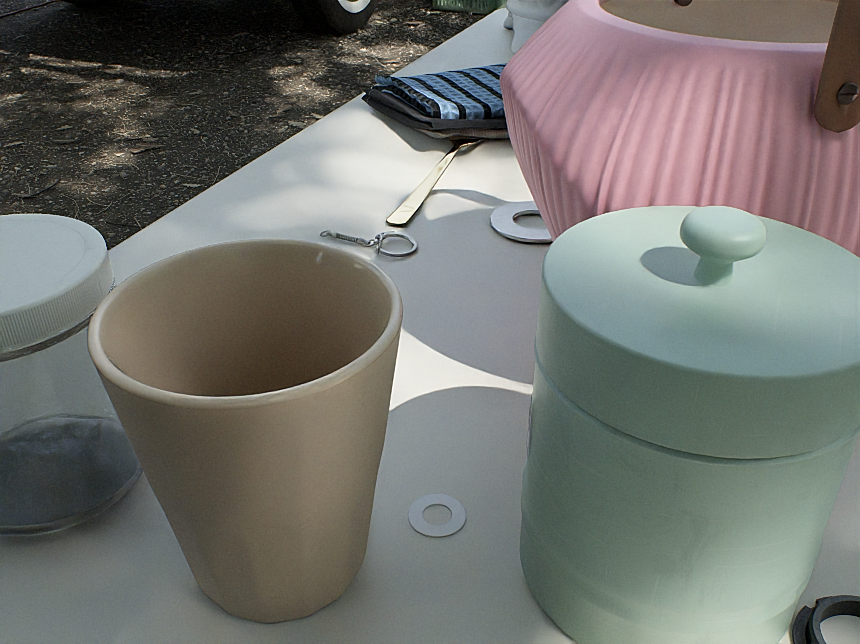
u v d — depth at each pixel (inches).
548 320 8.72
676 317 8.16
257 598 9.85
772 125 10.70
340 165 22.78
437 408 13.95
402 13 154.48
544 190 12.57
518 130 13.08
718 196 10.96
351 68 124.72
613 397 8.07
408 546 11.43
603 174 11.35
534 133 12.08
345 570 10.24
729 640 9.37
